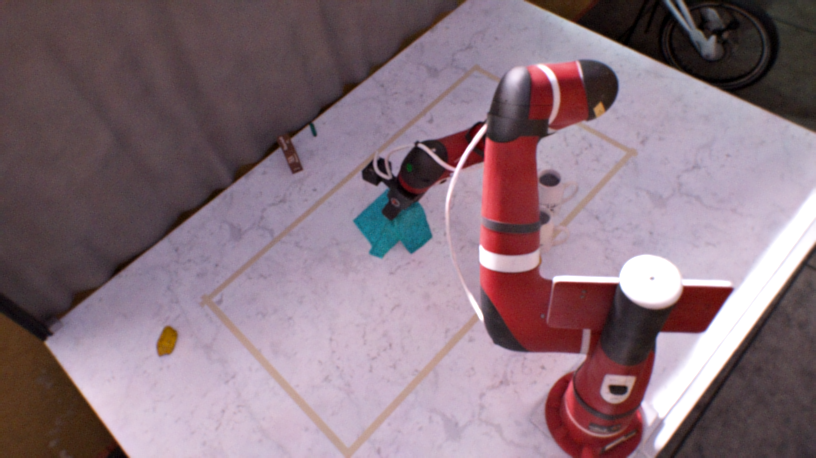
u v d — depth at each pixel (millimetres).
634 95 1895
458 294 1591
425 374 1483
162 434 1475
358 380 1494
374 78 2065
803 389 2147
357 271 1662
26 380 1866
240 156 1888
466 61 2061
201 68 1611
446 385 1463
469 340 1518
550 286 1133
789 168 1688
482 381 1458
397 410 1443
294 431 1444
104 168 1536
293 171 1865
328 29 1864
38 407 1959
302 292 1646
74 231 1587
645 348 973
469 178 1792
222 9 1561
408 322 1563
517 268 1090
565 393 1346
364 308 1599
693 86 1888
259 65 1747
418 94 2001
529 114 1006
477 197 1751
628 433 1285
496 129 1033
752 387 2170
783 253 1552
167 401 1520
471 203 1742
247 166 2080
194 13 1497
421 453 1384
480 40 2109
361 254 1690
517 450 1365
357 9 1889
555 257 1618
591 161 1776
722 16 3200
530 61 2027
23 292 1583
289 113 1917
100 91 1446
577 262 1603
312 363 1531
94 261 1673
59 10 1280
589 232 1648
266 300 1644
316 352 1546
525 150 1020
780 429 2085
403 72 2066
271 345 1571
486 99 1956
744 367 2210
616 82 1072
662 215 1651
